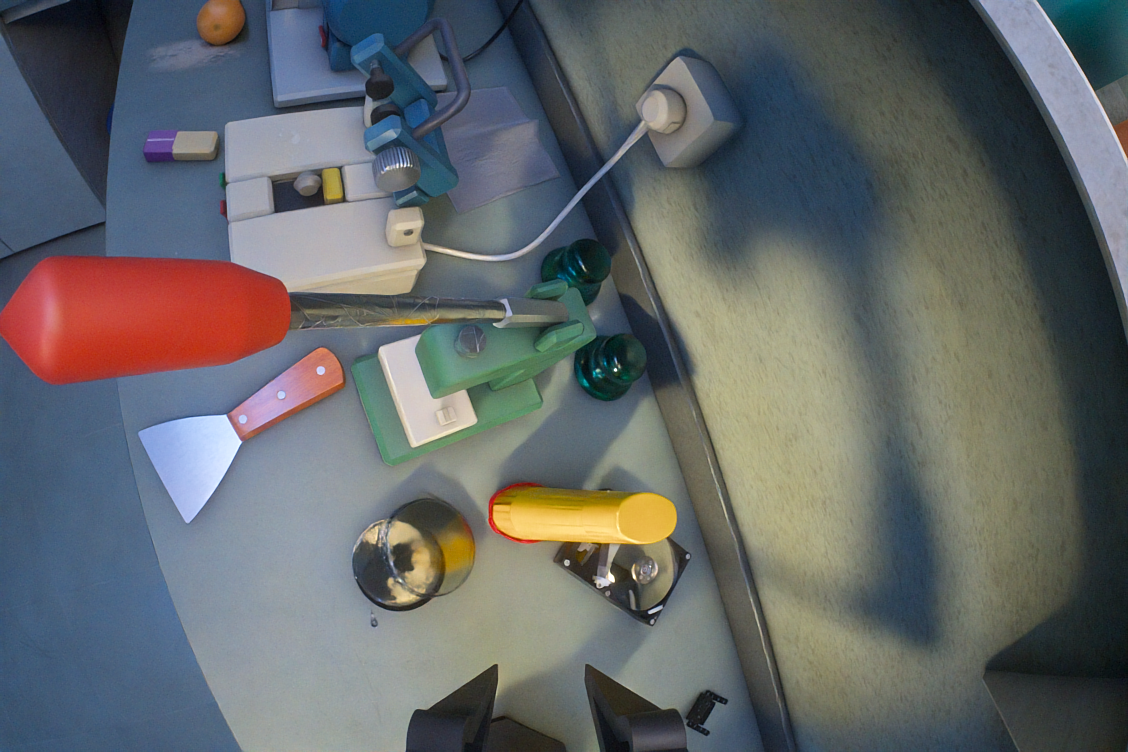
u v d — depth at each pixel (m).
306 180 0.381
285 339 0.440
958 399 0.300
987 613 0.291
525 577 0.494
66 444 0.884
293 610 0.388
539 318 0.299
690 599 0.575
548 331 0.321
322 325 0.154
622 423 0.587
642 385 0.612
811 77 0.327
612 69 0.525
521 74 0.648
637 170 0.548
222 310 0.107
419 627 0.436
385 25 0.428
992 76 0.206
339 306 0.157
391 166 0.295
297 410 0.421
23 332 0.063
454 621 0.452
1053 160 0.192
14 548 0.737
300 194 0.406
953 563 0.320
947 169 0.261
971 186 0.250
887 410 0.360
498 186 0.584
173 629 0.924
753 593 0.547
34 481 0.812
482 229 0.563
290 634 0.380
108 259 0.082
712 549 0.589
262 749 0.334
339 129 0.418
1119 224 0.075
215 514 0.376
